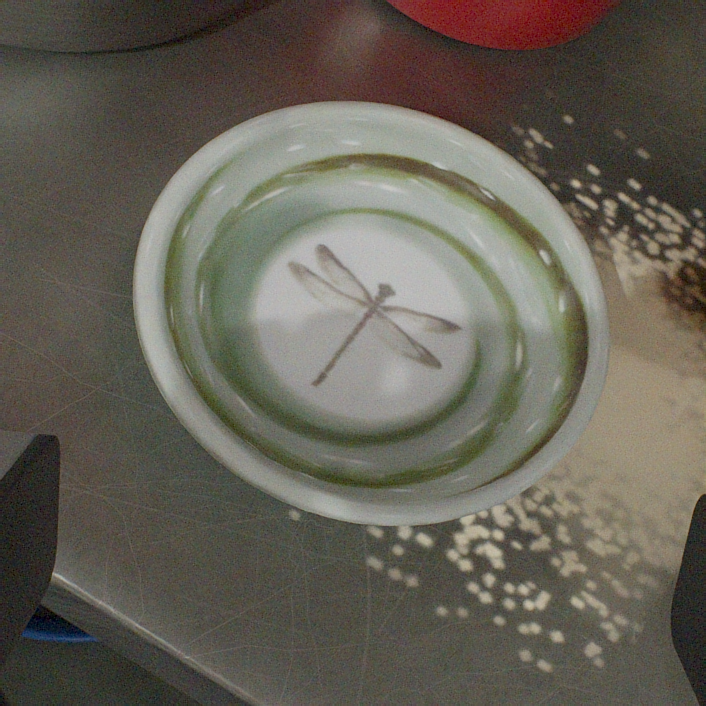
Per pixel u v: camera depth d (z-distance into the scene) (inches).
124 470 9.37
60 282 9.64
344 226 10.13
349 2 11.34
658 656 10.43
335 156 10.04
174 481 9.47
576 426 9.62
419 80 11.34
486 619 10.01
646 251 11.64
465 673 9.81
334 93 10.99
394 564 9.88
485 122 11.45
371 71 11.20
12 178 9.75
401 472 9.49
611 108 12.01
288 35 11.01
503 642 10.00
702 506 5.58
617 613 10.42
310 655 9.43
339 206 10.14
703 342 11.48
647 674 10.35
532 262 10.35
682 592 5.73
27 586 5.33
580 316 10.09
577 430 9.62
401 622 9.75
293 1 11.14
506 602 10.04
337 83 11.04
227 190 9.58
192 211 9.29
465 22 11.15
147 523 9.31
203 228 9.48
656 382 11.17
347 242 10.10
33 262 9.61
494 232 10.41
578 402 9.72
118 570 9.13
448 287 10.29
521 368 10.17
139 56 10.45
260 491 9.68
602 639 10.30
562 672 10.09
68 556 9.04
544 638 10.13
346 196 10.17
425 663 9.72
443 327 10.17
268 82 10.80
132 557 9.19
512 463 9.48
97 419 9.41
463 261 10.38
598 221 11.55
